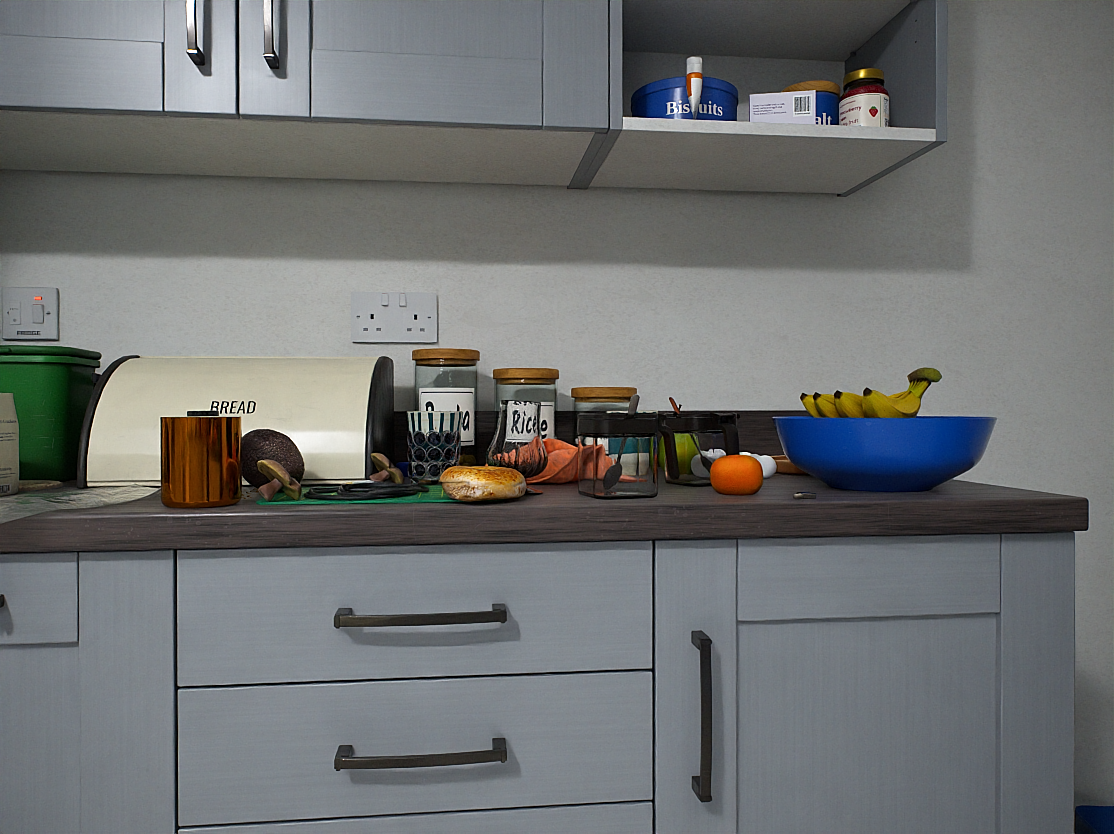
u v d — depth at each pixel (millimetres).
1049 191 1592
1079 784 1610
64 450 1194
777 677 942
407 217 1455
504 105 1150
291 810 872
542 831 903
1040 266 1591
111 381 1155
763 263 1529
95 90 1090
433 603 887
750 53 1471
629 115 1464
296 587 871
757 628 939
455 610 890
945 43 1223
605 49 1166
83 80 1088
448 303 1464
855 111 1265
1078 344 1602
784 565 931
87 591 847
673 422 1128
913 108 1282
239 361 1227
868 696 955
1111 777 1617
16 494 1016
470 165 1339
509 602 896
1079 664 1608
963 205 1572
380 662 881
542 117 1159
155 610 855
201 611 860
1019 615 964
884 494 996
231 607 864
